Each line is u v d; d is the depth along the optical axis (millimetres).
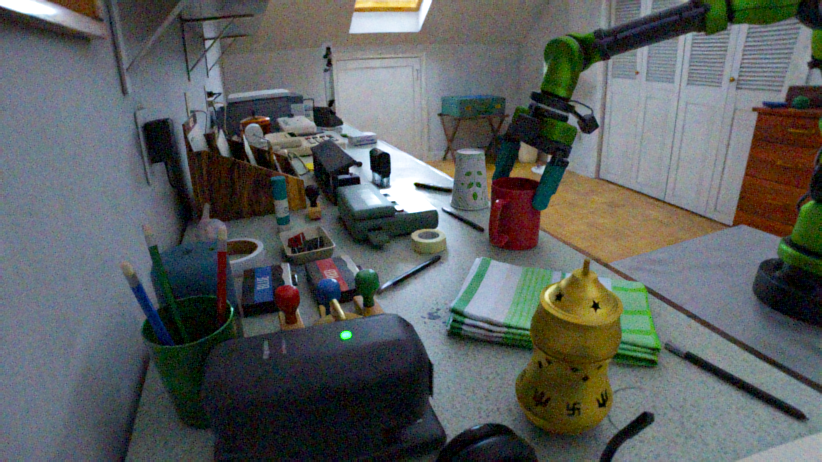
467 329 453
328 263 606
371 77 4092
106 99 453
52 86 318
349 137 1521
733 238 882
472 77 4434
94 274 360
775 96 2208
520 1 3806
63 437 255
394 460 309
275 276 573
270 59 3707
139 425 344
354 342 289
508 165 697
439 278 593
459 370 415
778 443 297
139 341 452
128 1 581
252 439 263
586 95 3694
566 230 2684
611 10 3234
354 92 4087
